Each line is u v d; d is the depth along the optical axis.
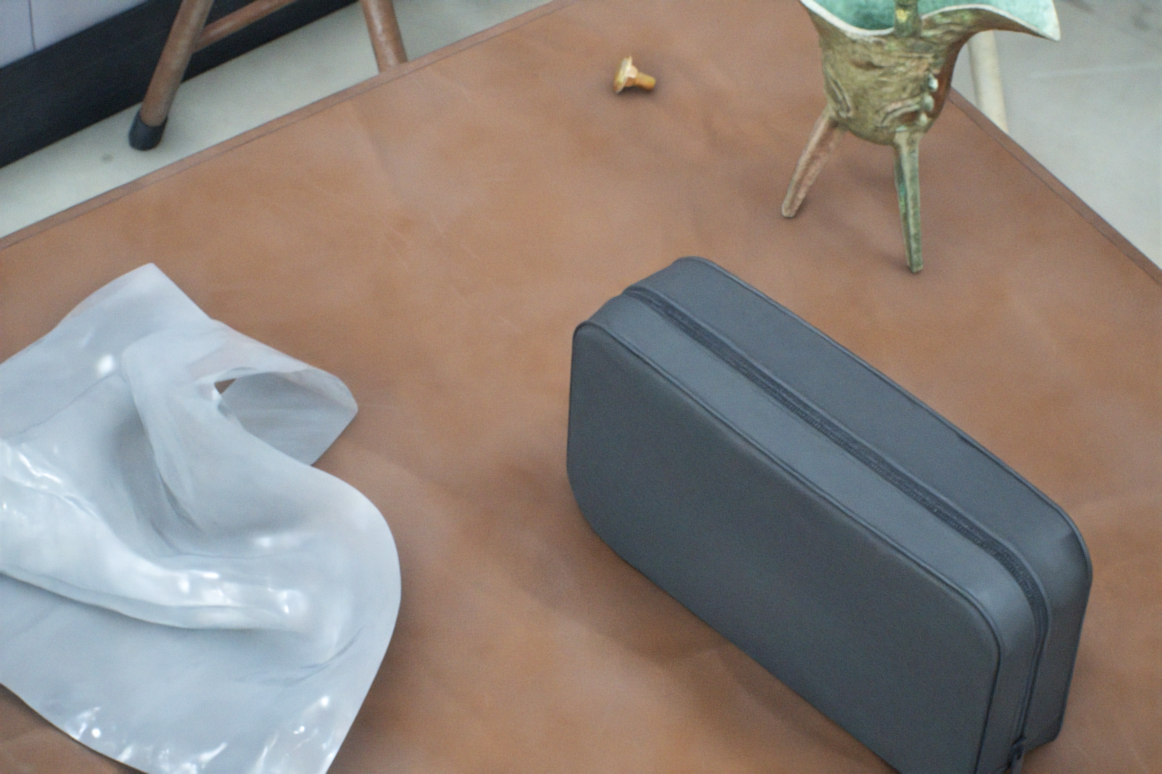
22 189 2.575
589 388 1.330
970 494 1.248
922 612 1.236
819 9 1.435
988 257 1.525
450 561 1.384
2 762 1.300
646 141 1.572
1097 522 1.413
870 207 1.546
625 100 1.593
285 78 2.678
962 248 1.529
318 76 2.681
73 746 1.308
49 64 2.552
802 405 1.277
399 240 1.518
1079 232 1.540
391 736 1.318
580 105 1.589
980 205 1.550
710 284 1.323
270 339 1.471
